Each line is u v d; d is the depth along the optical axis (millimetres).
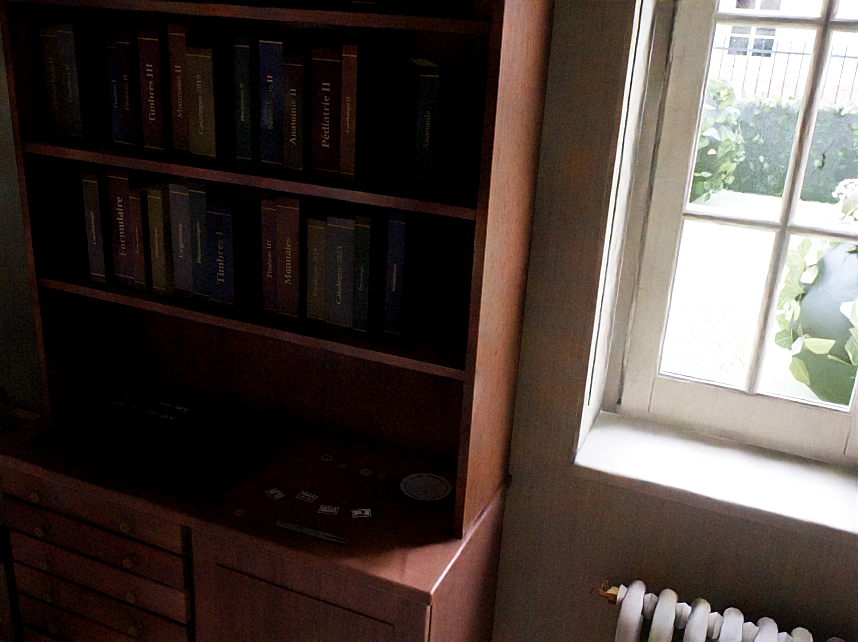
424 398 1801
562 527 1808
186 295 1720
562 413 1727
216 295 1666
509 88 1325
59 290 1857
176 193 1652
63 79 1666
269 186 1497
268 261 1603
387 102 1539
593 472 1700
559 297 1653
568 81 1522
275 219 1568
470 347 1429
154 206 1660
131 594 1712
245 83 1516
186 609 1698
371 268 1516
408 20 1305
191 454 1767
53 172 1782
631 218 1772
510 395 1685
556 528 1815
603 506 1754
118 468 1701
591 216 1580
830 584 1611
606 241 1596
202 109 1558
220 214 1603
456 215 1372
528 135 1466
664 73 1662
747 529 1644
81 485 1682
